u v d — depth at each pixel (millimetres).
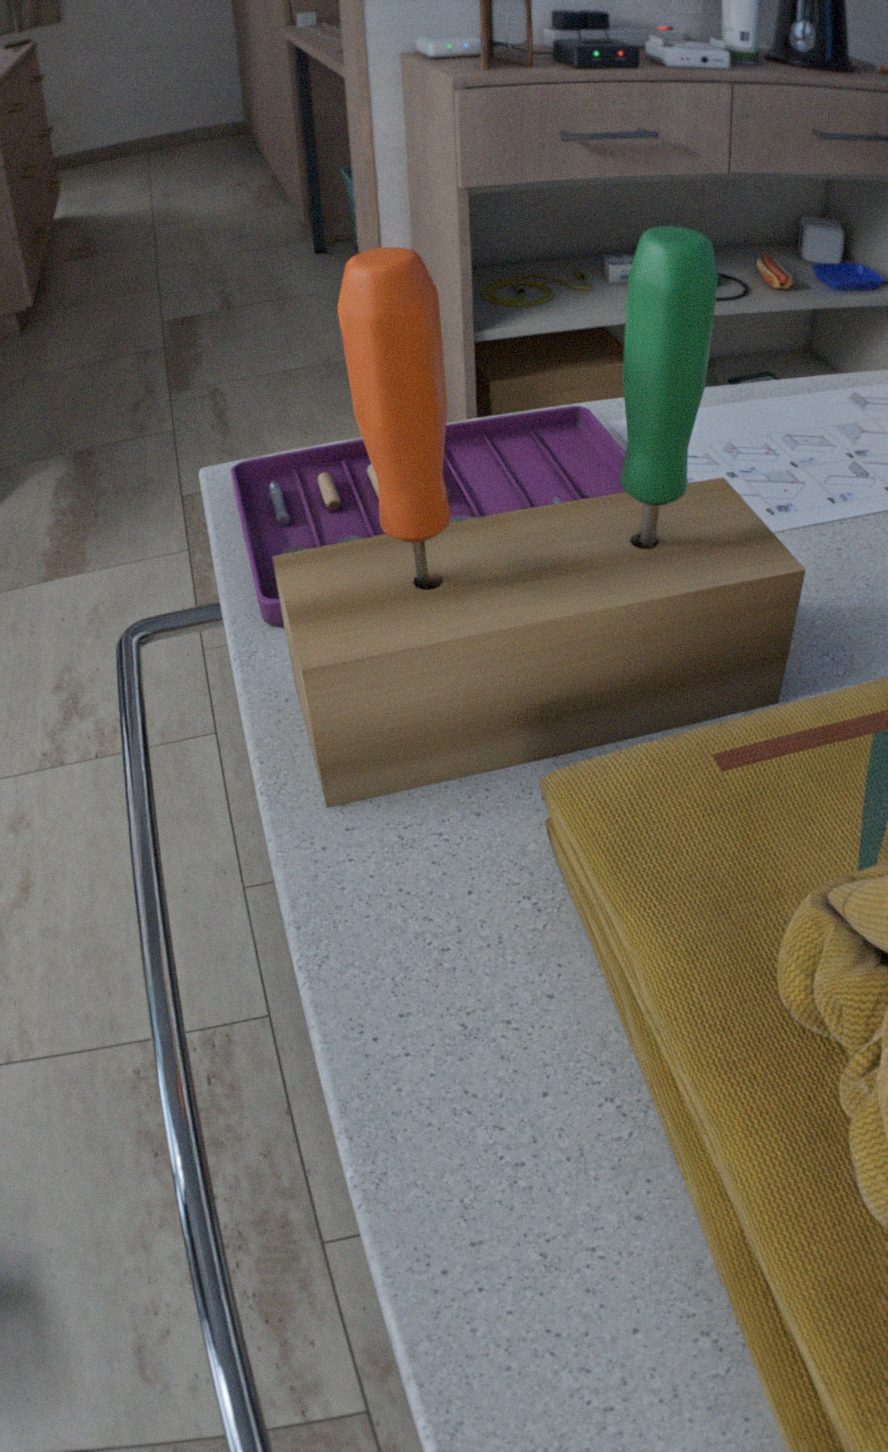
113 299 2890
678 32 1608
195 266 3044
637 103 1435
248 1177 1034
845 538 528
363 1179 297
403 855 390
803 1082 272
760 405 636
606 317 1715
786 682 449
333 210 3041
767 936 313
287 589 395
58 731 1549
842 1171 250
